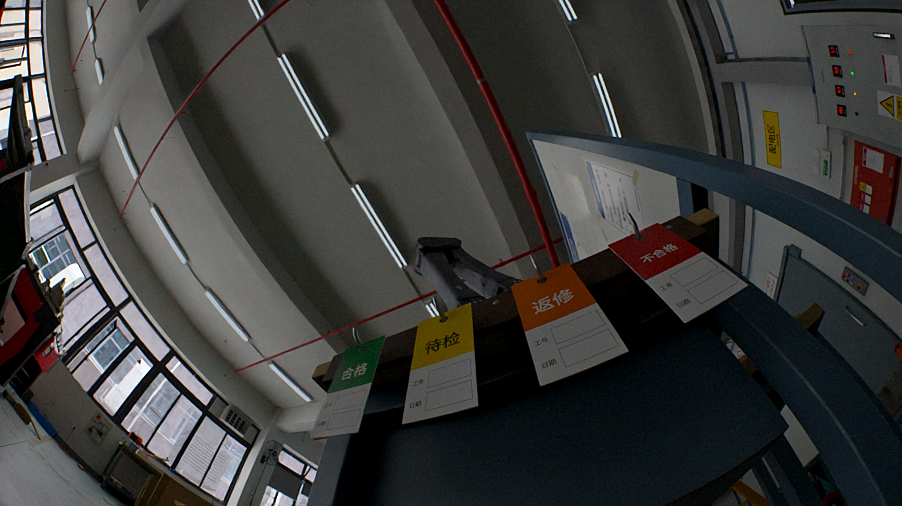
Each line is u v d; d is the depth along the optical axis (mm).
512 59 2432
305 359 4494
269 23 2088
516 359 333
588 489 202
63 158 1620
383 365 337
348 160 2947
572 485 213
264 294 3837
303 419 4795
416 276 3662
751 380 182
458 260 700
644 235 268
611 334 195
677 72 2302
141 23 1306
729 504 2235
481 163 2688
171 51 1972
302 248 3468
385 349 360
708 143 2668
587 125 2733
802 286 1667
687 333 276
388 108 2687
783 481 213
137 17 1229
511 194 3142
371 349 335
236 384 4693
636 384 267
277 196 3120
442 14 1788
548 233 2722
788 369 135
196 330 4275
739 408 172
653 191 479
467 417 342
